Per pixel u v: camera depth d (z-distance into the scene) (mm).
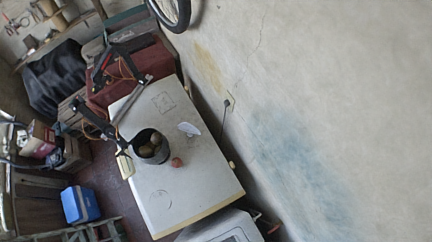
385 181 197
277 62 361
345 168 297
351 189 295
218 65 692
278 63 360
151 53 1260
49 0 727
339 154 303
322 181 397
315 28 214
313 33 224
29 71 971
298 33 255
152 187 905
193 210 862
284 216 789
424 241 102
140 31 1295
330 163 342
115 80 1143
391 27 96
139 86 1155
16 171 904
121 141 769
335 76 233
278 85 406
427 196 108
